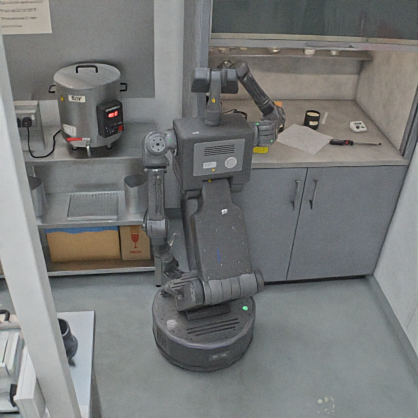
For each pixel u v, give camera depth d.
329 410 2.263
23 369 1.038
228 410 2.237
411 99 2.338
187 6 2.369
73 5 2.443
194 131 1.803
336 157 2.394
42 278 0.869
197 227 1.930
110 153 2.602
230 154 1.864
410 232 2.476
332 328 2.676
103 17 2.506
